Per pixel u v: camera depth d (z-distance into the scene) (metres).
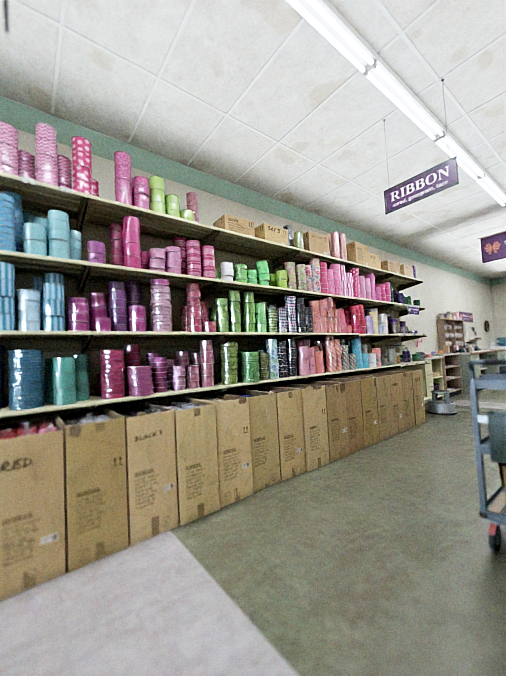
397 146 3.106
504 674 0.984
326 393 2.940
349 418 3.170
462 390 6.568
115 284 2.260
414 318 6.327
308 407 2.775
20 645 1.175
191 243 2.585
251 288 3.065
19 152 1.978
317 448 2.812
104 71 2.145
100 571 1.565
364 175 3.591
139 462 1.825
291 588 1.385
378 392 3.540
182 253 2.723
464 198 4.283
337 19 1.836
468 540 1.659
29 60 2.043
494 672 0.991
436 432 3.744
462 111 2.682
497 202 4.460
